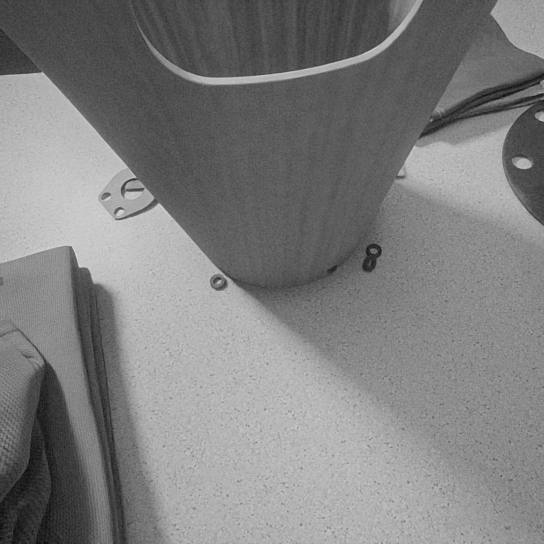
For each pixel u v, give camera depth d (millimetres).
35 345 295
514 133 409
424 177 395
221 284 349
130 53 110
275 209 199
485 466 278
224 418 301
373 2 272
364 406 300
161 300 349
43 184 417
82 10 103
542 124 412
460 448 284
